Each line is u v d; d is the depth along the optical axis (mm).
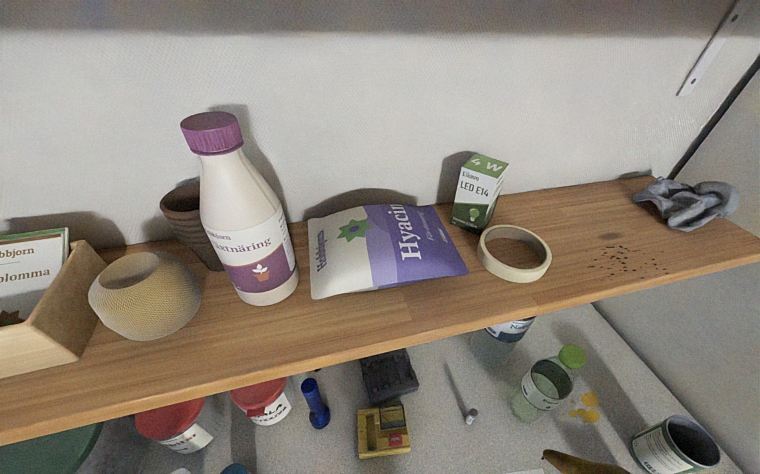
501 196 505
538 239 397
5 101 266
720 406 575
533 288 360
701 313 582
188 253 378
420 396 612
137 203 356
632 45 394
